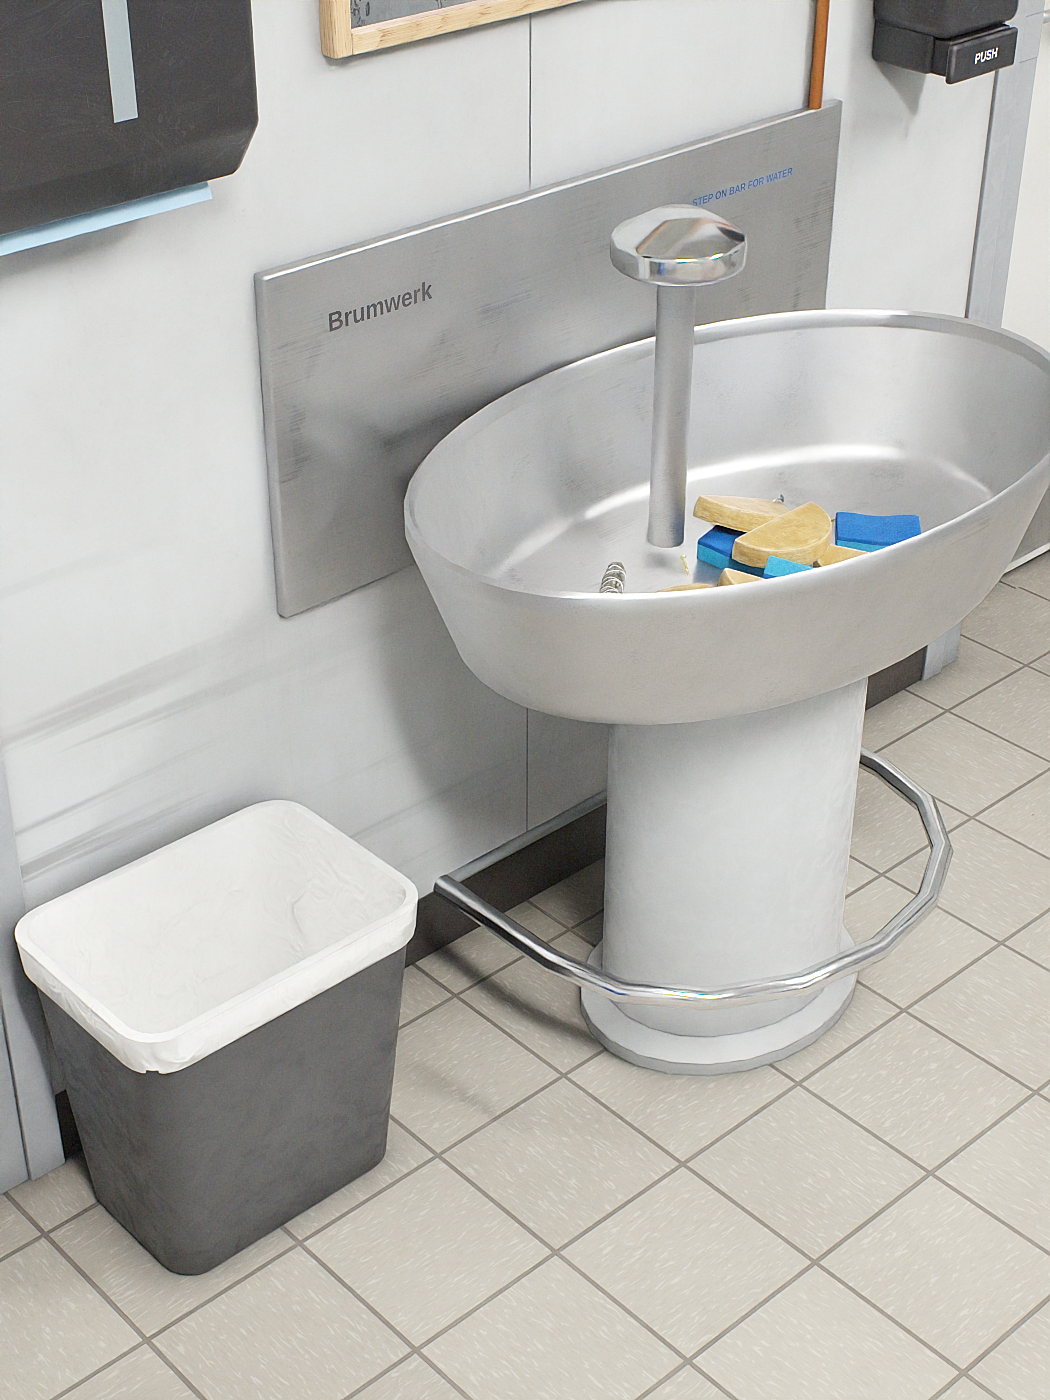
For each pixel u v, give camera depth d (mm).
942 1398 2198
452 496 2341
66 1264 2350
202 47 1855
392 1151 2497
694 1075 2607
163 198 1954
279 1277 2334
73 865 2310
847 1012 2708
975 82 2854
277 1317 2286
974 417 2623
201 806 2407
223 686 2356
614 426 2563
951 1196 2438
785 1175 2465
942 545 2164
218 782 2410
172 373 2135
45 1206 2423
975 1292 2318
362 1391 2204
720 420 2644
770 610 2078
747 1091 2584
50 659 2175
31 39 1741
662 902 2513
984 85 2870
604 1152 2496
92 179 1844
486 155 2306
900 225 2868
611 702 2142
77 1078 2286
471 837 2766
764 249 2665
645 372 2574
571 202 2399
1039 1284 2328
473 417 2376
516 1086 2591
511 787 2781
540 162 2365
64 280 2005
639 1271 2341
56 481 2091
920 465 2664
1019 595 3622
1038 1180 2460
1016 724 3280
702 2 2438
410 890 2297
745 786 2412
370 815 2612
